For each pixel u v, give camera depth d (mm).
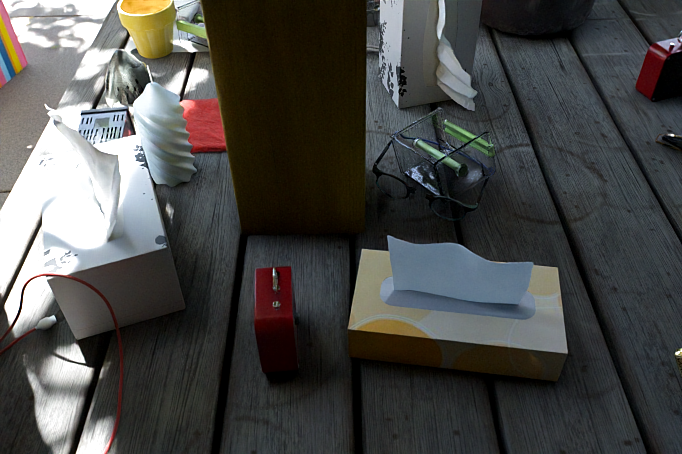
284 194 830
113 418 685
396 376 714
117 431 674
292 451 653
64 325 776
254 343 750
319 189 825
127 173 811
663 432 659
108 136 937
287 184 818
